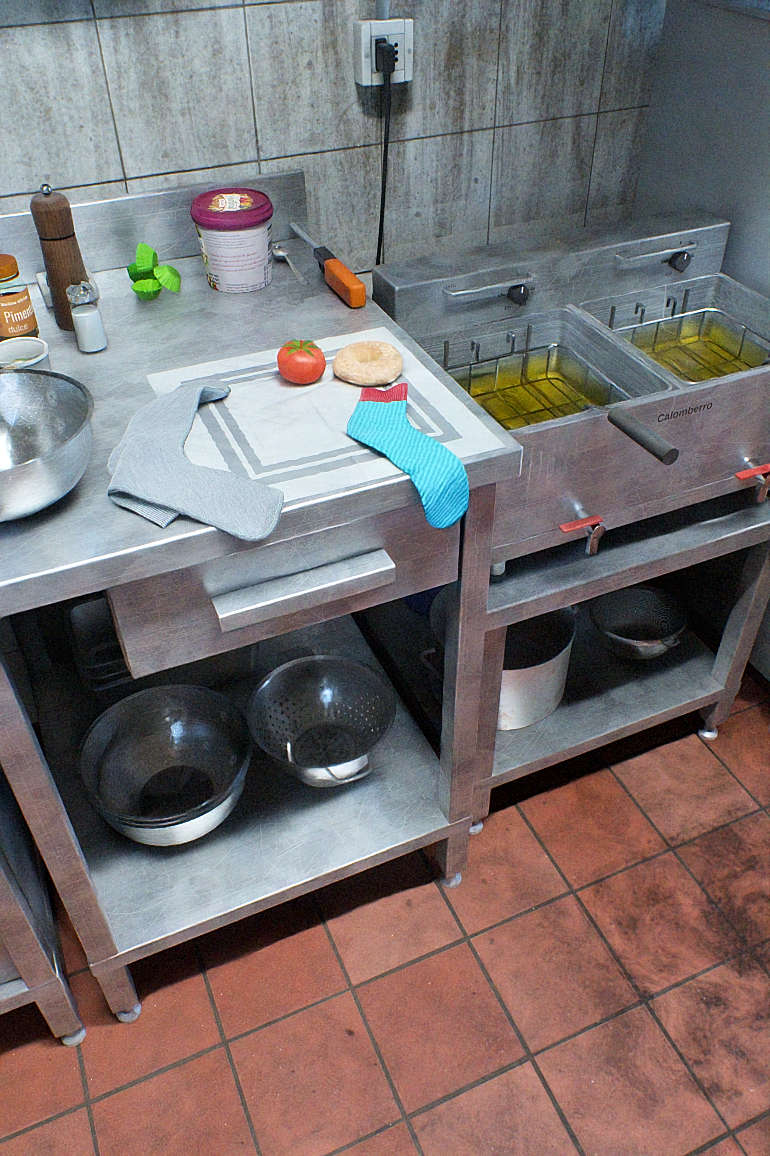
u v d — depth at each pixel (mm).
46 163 1294
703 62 1446
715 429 1285
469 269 1328
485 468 1006
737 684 1746
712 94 1447
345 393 1099
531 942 1529
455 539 1085
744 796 1743
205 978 1490
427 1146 1303
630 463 1255
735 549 1435
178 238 1402
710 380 1241
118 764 1492
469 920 1560
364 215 1531
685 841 1673
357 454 1000
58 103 1257
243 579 989
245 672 1704
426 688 1742
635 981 1478
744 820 1703
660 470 1289
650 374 1265
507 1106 1341
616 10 1498
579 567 1352
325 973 1493
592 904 1580
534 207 1653
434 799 1504
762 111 1368
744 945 1520
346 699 1599
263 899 1377
